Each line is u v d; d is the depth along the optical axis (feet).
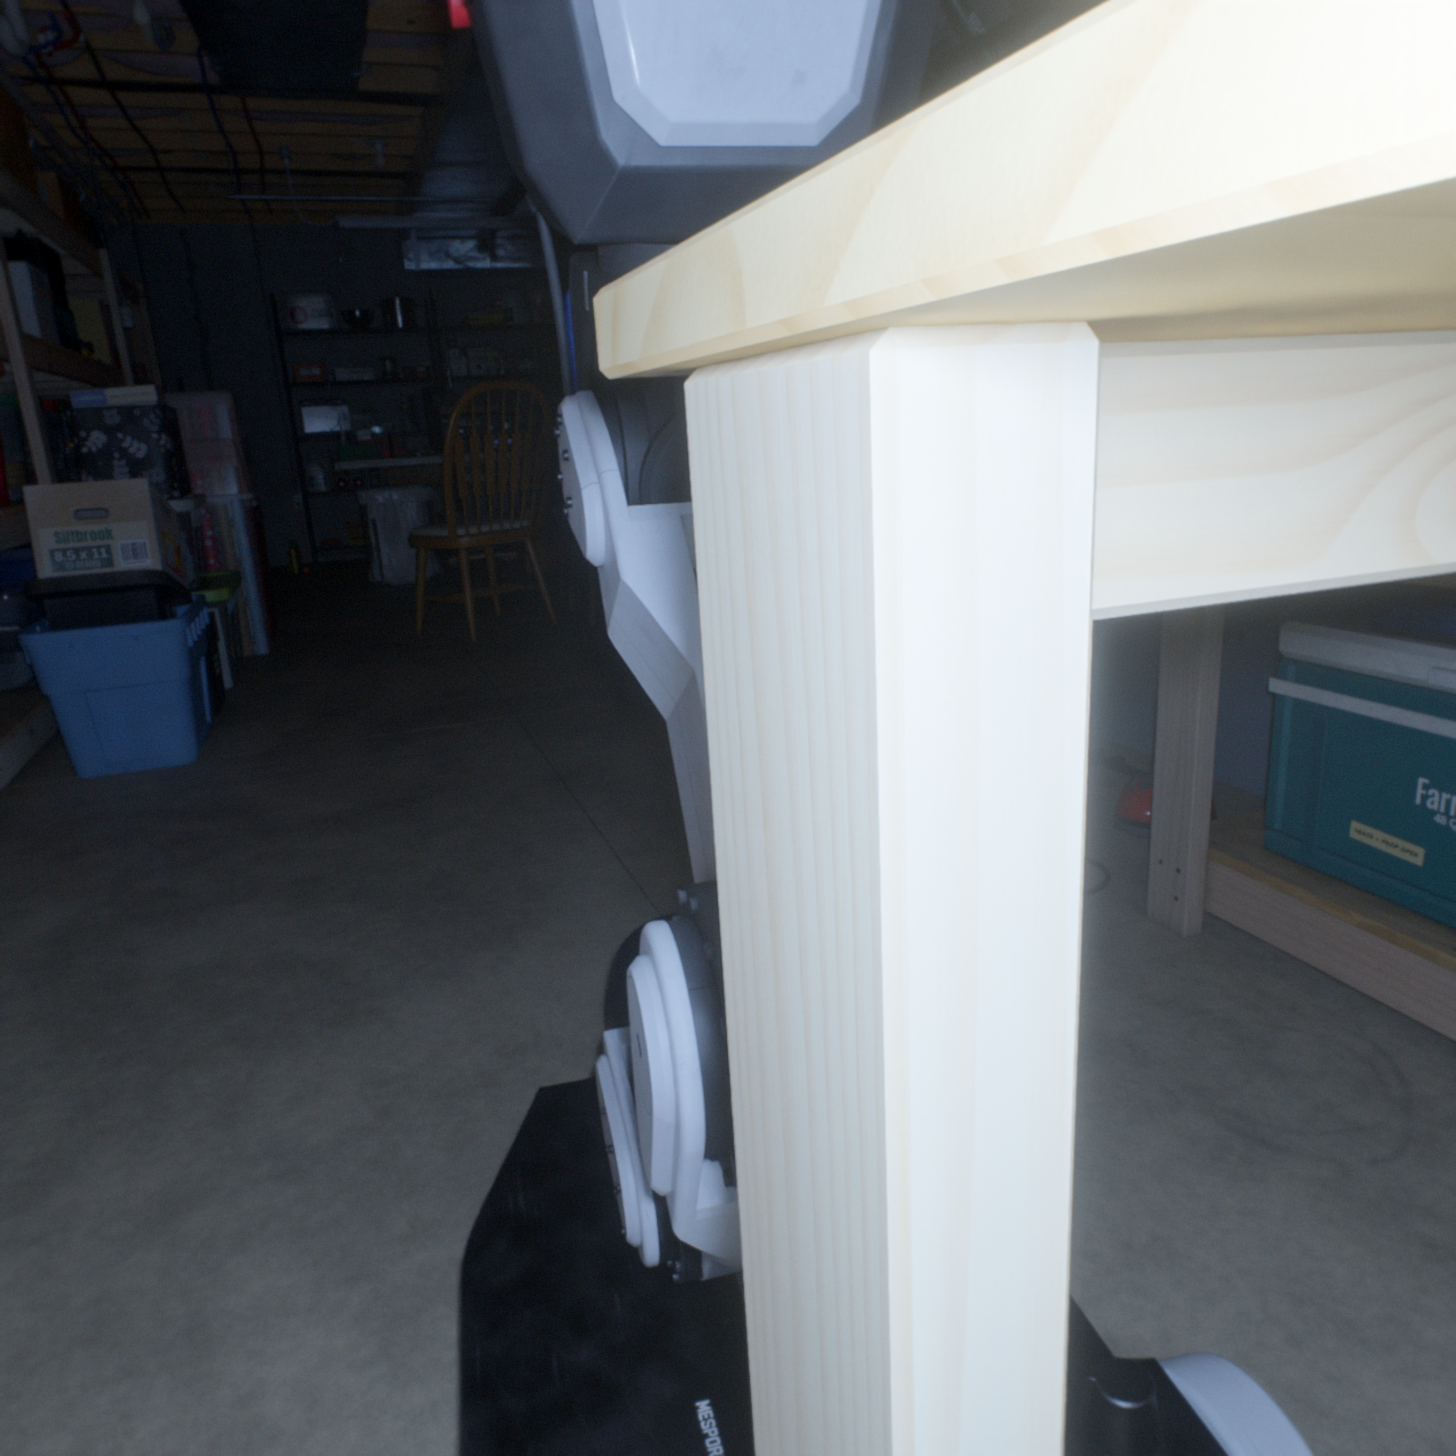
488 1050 4.998
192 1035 5.275
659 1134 1.645
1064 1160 0.639
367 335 26.062
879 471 0.500
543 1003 5.384
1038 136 0.308
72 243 15.462
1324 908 4.918
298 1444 3.074
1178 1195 3.839
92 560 9.366
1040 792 0.567
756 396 0.618
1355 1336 3.227
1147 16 0.264
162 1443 3.102
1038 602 0.538
